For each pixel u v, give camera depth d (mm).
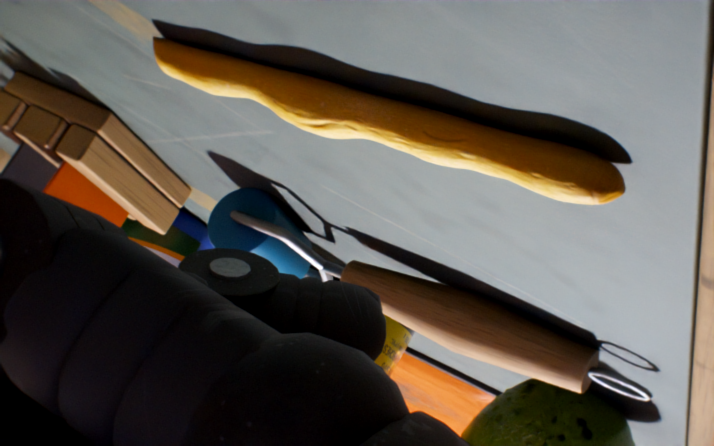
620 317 303
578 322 334
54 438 96
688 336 285
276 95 247
